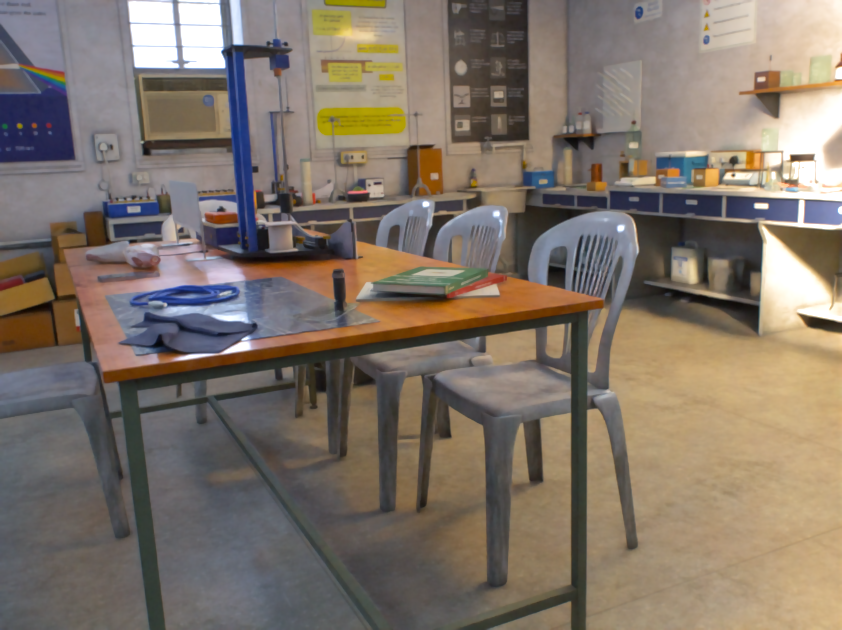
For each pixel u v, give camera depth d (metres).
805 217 3.864
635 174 5.634
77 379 2.325
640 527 2.194
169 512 2.407
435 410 2.301
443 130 6.051
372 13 5.643
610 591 1.886
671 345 4.130
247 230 2.274
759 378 3.504
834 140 4.377
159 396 3.599
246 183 2.241
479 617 1.582
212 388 3.691
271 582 1.987
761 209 4.095
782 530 2.145
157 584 1.265
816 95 4.442
